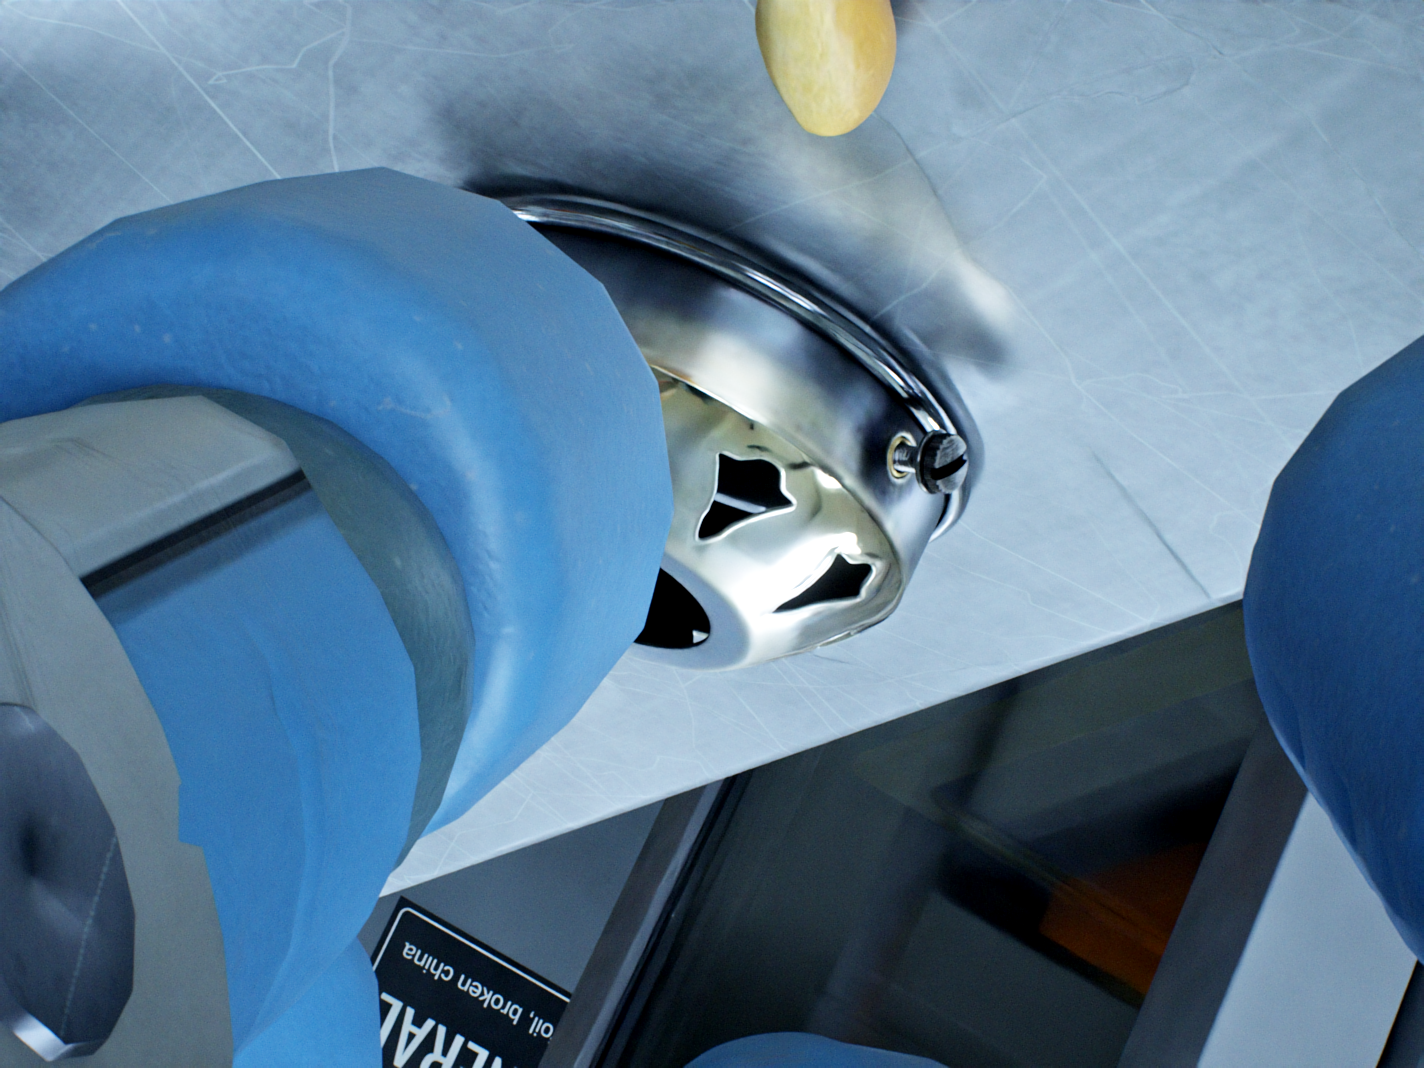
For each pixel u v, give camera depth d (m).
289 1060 0.157
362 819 0.110
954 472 0.396
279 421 0.122
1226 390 0.373
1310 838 0.828
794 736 0.513
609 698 0.532
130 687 0.095
